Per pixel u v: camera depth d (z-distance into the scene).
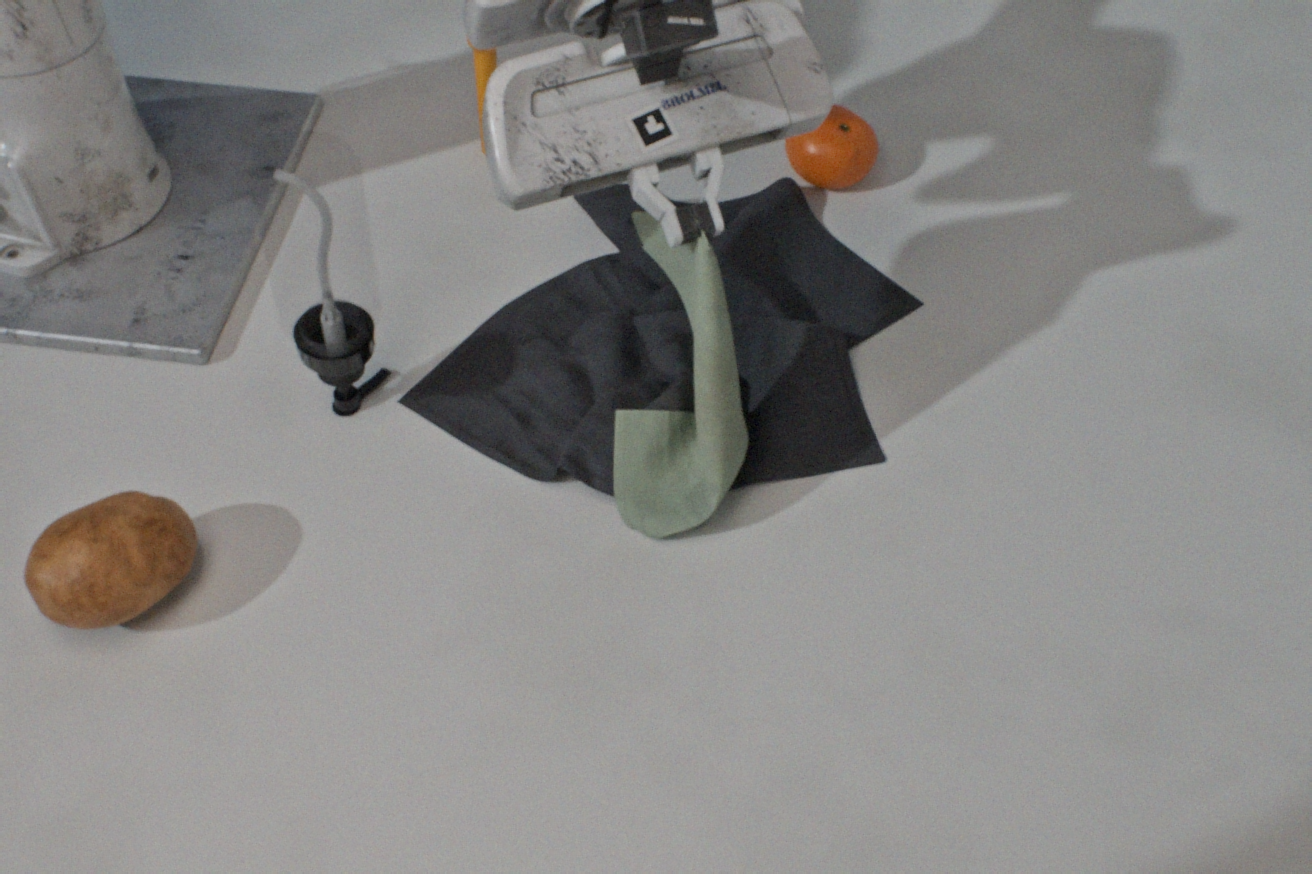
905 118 1.301
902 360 1.119
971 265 1.185
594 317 1.113
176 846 0.866
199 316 1.117
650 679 0.941
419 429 1.068
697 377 0.961
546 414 1.075
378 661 0.946
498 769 0.900
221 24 1.372
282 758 0.902
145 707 0.923
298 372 1.101
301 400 1.084
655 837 0.874
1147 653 0.959
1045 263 1.188
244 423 1.069
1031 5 1.412
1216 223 1.221
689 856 0.867
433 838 0.871
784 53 0.927
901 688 0.940
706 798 0.890
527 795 0.890
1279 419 1.088
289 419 1.072
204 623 0.962
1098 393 1.101
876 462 1.054
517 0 0.894
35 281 1.137
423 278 1.166
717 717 0.925
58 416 1.071
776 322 1.093
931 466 1.054
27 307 1.120
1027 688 0.941
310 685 0.935
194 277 1.143
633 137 0.905
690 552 1.004
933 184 1.247
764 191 1.230
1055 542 1.014
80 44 1.075
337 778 0.895
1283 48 1.375
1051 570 0.999
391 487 1.035
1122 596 0.987
